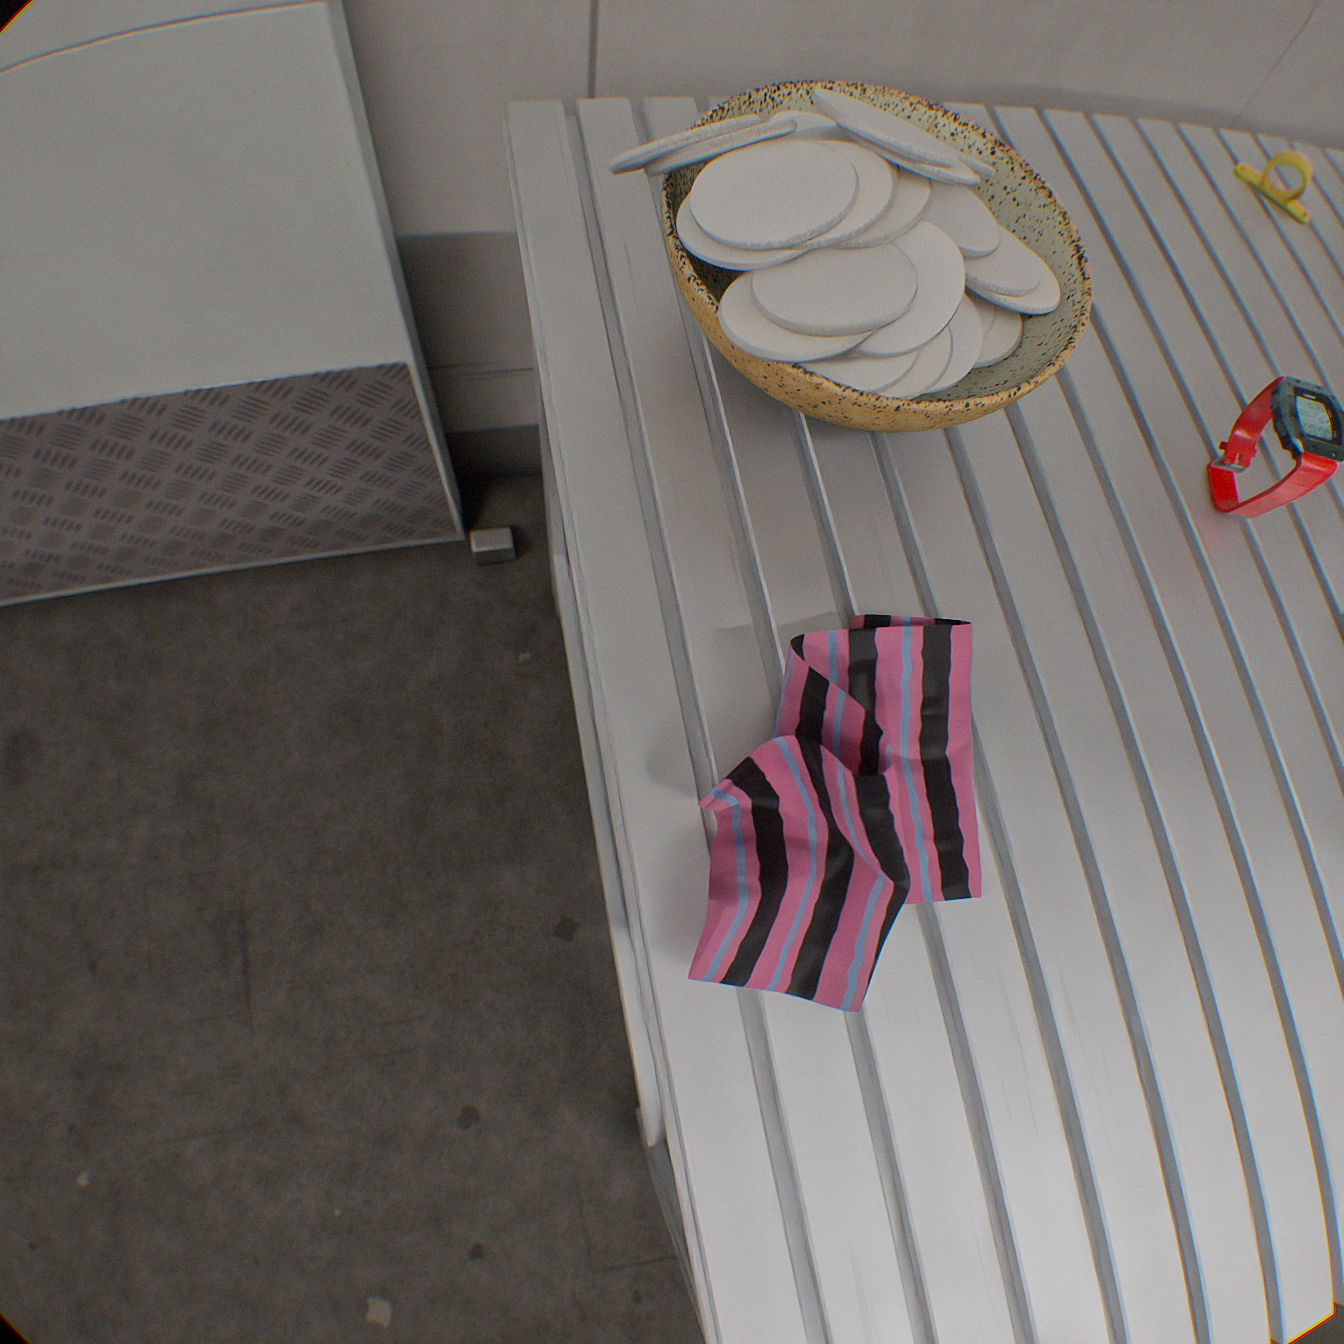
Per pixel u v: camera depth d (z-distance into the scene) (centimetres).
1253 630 43.3
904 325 34.1
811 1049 33.6
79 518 94.5
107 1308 84.1
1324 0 64.7
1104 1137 33.8
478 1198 95.3
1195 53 73.1
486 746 113.4
